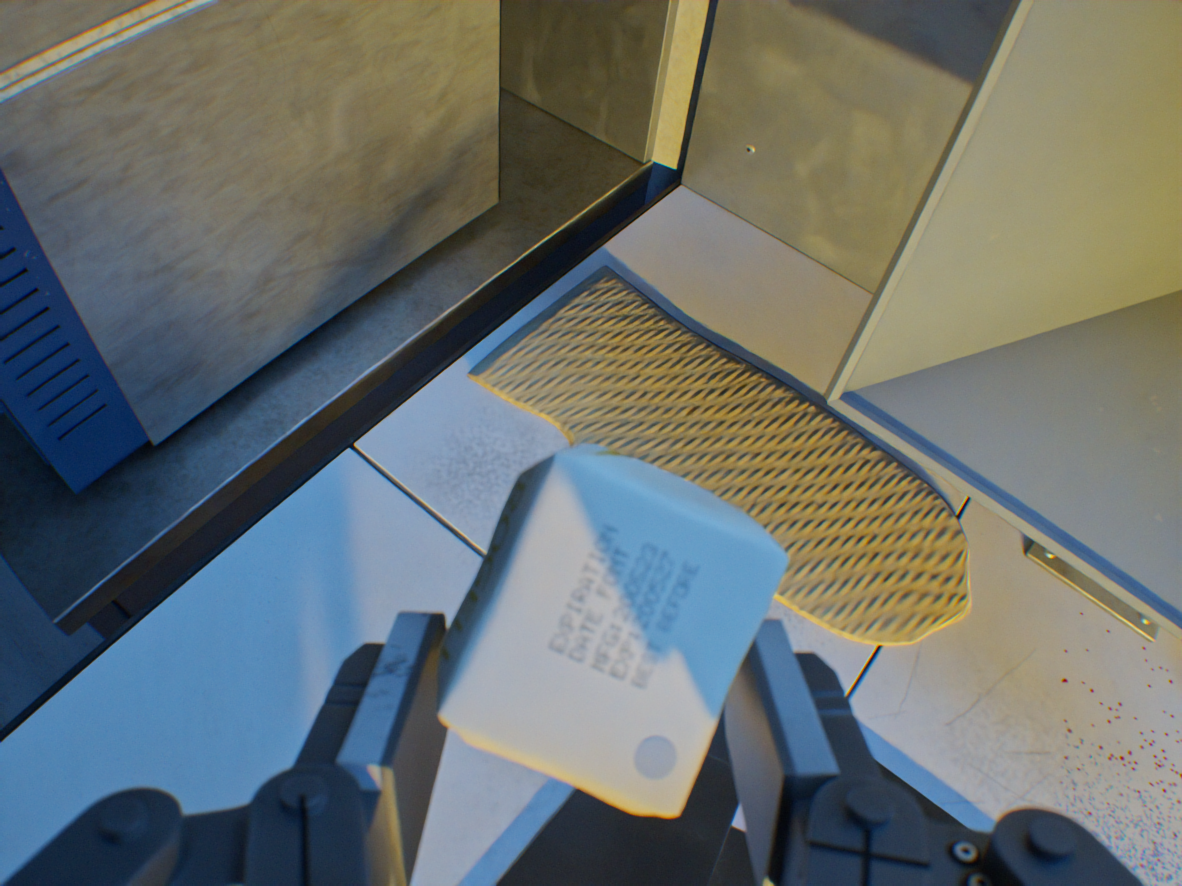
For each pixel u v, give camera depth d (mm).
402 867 96
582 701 100
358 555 430
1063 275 248
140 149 333
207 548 470
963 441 269
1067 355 269
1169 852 363
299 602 412
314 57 380
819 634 423
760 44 506
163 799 82
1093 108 192
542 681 100
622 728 100
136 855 74
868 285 572
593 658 100
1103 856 75
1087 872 73
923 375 277
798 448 487
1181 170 215
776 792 93
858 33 459
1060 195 217
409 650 113
